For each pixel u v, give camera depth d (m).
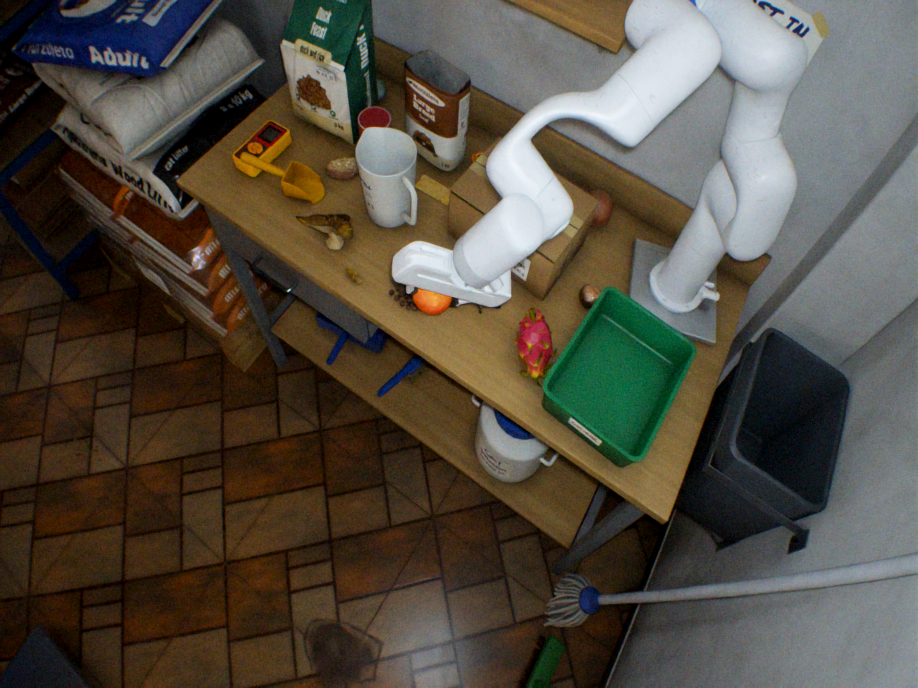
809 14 0.767
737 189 0.785
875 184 0.828
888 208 0.803
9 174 1.537
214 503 1.718
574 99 0.644
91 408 1.817
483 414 1.449
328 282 1.096
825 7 0.746
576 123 1.192
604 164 1.194
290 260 1.115
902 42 0.702
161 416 1.830
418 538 1.726
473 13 1.141
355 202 1.196
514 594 1.674
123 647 1.498
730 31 0.631
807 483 0.943
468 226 1.112
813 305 1.024
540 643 1.616
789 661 0.761
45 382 1.842
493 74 1.228
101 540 1.627
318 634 1.576
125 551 1.621
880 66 0.750
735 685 0.875
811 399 1.063
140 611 1.549
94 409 1.817
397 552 1.702
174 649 1.514
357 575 1.661
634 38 0.656
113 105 1.171
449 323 1.077
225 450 1.798
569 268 1.163
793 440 1.083
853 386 0.984
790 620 0.817
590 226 1.221
